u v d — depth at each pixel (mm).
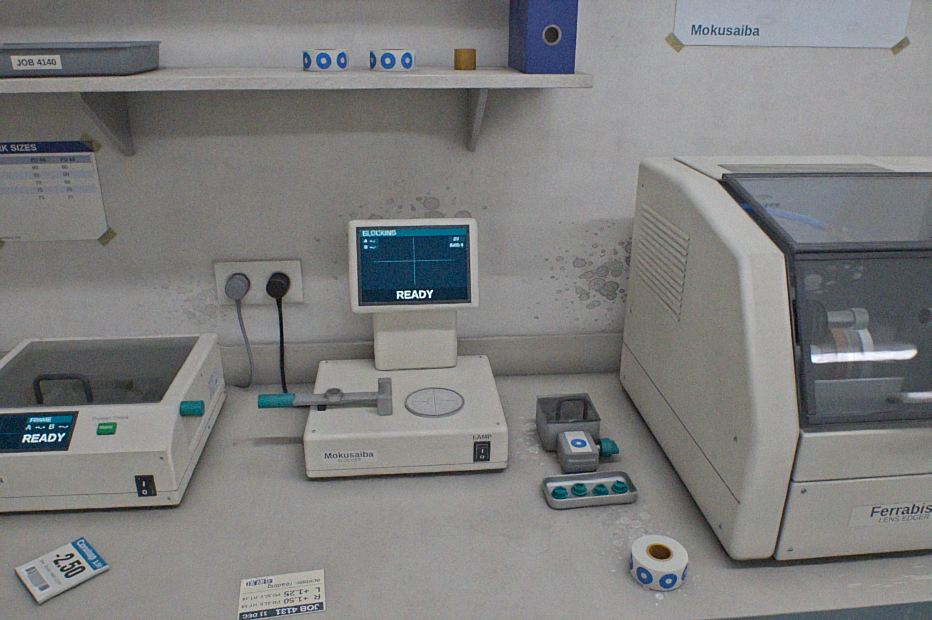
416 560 919
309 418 1090
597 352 1399
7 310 1282
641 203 1188
